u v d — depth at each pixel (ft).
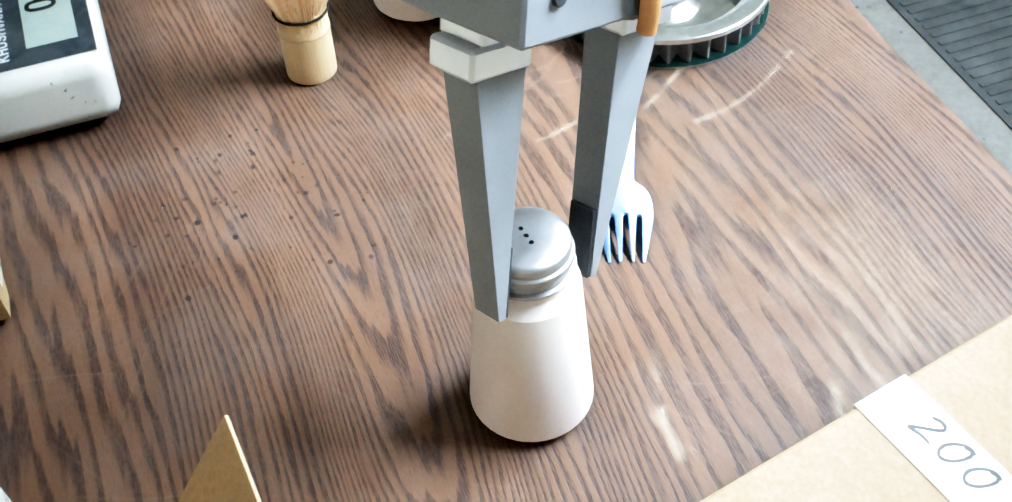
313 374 1.935
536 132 2.296
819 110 2.313
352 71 2.430
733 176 2.203
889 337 1.951
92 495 1.800
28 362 1.968
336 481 1.804
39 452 1.853
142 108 2.374
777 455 1.698
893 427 1.718
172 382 1.933
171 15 2.570
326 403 1.897
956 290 2.011
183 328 2.005
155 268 2.095
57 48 2.239
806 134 2.270
